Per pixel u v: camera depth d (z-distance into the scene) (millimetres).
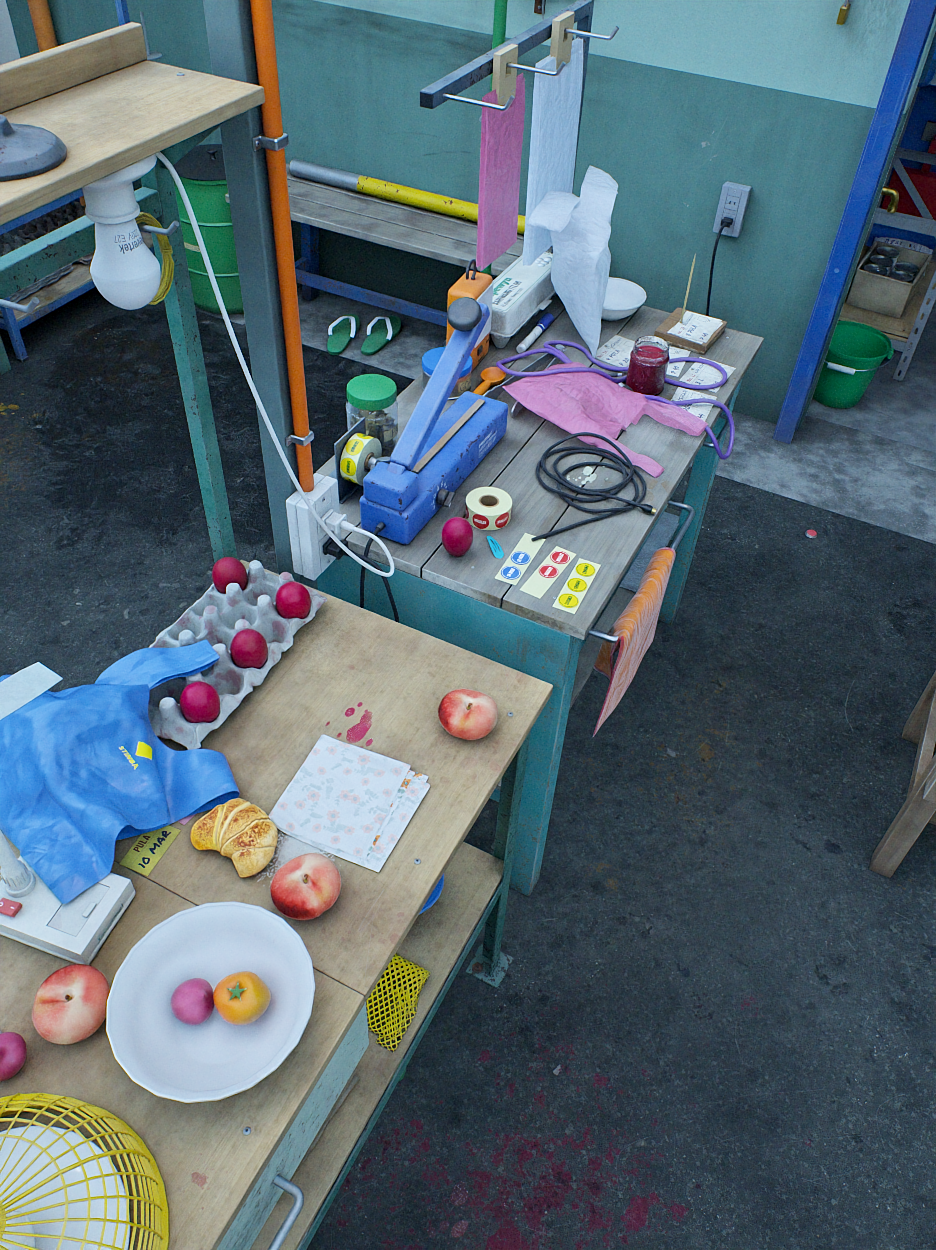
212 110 829
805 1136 1548
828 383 3013
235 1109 849
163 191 976
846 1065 1630
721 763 2064
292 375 1144
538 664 1369
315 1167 1180
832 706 2190
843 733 2136
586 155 2743
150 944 892
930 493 2772
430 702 1184
